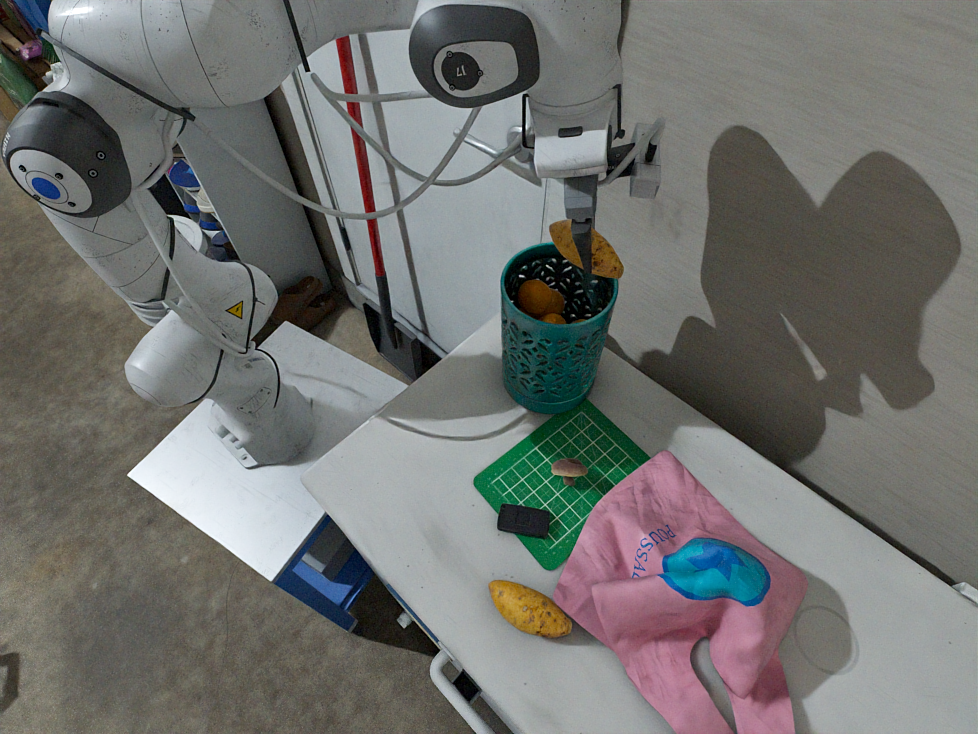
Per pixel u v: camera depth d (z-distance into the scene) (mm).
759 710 629
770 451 962
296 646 1456
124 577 1562
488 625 697
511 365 815
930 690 649
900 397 714
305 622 1490
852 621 695
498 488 801
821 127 584
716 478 810
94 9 431
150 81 458
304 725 1352
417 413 879
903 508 824
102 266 637
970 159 508
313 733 1343
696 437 850
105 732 1345
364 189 1327
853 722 632
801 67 563
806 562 738
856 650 676
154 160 559
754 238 726
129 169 522
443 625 698
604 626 653
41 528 1646
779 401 874
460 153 1077
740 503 787
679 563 677
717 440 846
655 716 638
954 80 482
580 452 834
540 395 827
